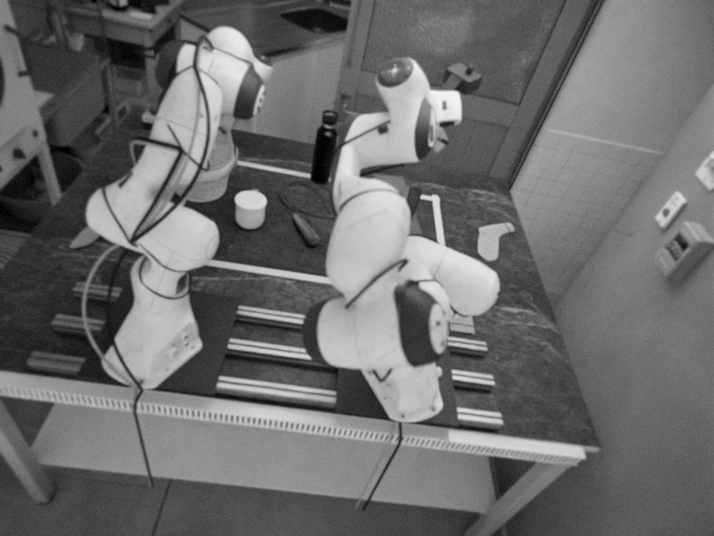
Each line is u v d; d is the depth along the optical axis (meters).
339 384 1.141
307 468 1.629
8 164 1.658
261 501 1.747
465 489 1.680
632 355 1.248
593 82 2.024
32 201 2.220
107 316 0.945
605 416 1.312
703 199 1.105
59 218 1.408
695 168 1.144
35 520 1.575
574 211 2.467
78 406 1.634
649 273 1.238
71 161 2.510
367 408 1.109
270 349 1.188
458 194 1.911
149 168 0.870
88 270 1.291
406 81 0.829
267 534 1.674
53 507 1.611
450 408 1.151
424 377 1.097
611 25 1.871
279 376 1.168
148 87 3.320
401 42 1.929
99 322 1.146
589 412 1.384
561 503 1.442
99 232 0.907
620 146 2.209
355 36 1.918
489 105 2.065
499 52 1.925
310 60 2.723
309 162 1.875
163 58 0.930
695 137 1.161
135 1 2.896
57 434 1.556
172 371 1.078
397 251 0.681
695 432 1.020
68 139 2.204
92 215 0.890
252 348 1.174
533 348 1.391
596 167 2.288
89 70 2.252
